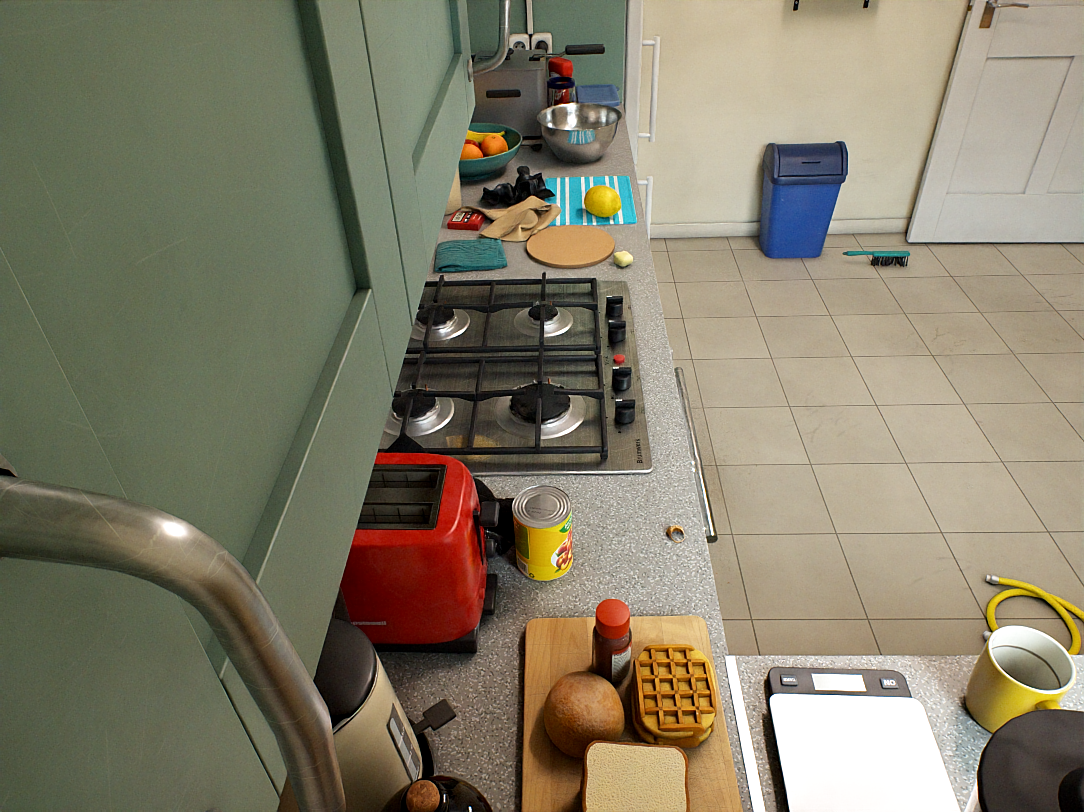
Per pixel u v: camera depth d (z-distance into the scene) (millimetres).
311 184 326
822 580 2146
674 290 3413
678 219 3763
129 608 174
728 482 2461
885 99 3398
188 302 220
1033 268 3445
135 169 194
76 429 157
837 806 770
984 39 3114
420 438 1259
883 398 2764
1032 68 3179
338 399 333
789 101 3412
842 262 3554
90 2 177
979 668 830
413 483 940
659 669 858
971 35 3109
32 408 144
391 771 722
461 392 1287
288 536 273
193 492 221
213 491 233
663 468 1190
